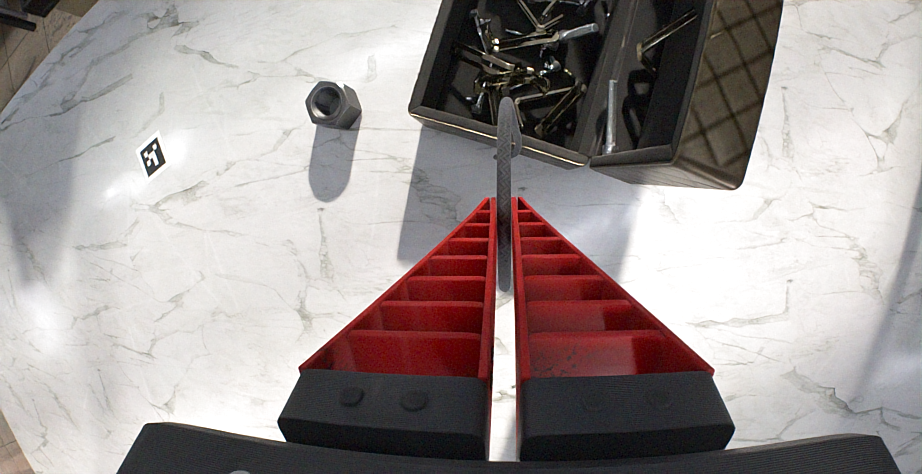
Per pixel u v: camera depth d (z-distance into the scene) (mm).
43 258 500
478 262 112
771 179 342
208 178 428
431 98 346
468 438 60
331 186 408
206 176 428
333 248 418
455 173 389
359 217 409
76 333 509
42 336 530
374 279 417
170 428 57
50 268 500
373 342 84
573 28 341
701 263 367
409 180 396
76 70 439
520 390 71
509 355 409
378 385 70
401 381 70
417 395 66
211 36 402
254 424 473
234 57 402
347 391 68
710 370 64
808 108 324
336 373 73
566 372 83
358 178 403
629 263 378
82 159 457
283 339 444
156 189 442
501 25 350
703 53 151
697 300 373
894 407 348
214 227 436
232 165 421
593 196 374
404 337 83
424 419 63
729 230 357
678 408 58
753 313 365
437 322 94
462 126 316
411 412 64
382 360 87
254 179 420
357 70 386
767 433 380
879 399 351
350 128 396
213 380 472
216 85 410
